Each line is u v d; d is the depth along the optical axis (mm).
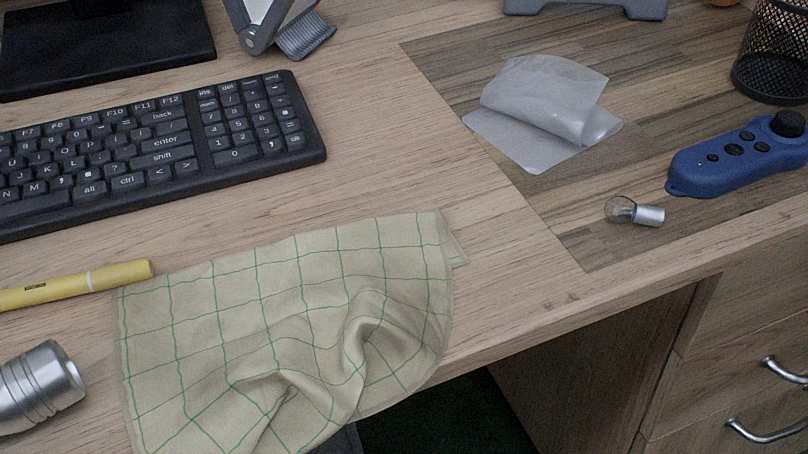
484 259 539
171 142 619
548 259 537
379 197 592
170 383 465
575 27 773
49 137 626
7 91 700
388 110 678
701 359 711
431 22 793
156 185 592
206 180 595
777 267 639
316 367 459
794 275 666
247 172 603
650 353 747
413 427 1243
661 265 529
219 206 591
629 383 809
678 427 822
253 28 732
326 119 671
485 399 1277
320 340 482
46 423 452
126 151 612
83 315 514
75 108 698
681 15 784
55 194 578
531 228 561
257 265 536
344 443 734
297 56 738
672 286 535
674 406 770
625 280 520
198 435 435
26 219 568
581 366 915
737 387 813
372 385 463
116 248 560
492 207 579
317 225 571
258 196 598
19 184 590
